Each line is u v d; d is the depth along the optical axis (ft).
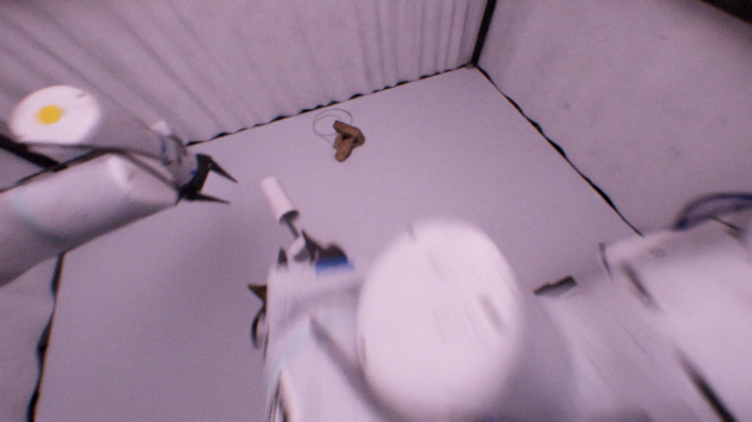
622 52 2.453
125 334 2.336
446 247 0.438
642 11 2.203
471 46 4.144
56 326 2.358
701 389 0.385
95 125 1.057
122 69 2.499
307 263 0.962
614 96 2.664
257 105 3.390
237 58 2.880
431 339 0.351
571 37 2.820
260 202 3.029
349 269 0.716
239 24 2.603
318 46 3.133
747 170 1.978
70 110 1.032
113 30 2.283
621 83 2.569
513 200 3.100
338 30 3.089
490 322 0.322
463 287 0.369
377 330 0.424
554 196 3.137
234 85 3.065
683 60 2.078
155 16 2.299
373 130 3.627
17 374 2.061
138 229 2.838
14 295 2.214
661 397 0.422
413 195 3.111
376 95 3.993
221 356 2.264
